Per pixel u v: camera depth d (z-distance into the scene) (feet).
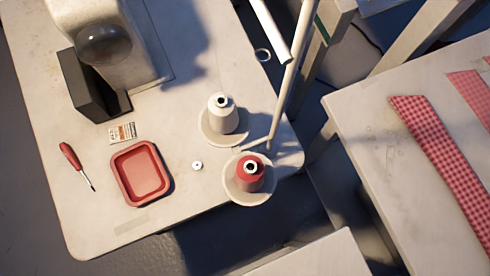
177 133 2.640
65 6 1.818
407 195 2.417
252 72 2.788
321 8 2.795
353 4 2.546
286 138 2.647
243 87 2.751
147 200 2.438
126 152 2.531
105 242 2.420
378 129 2.542
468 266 2.299
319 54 3.329
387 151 2.499
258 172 1.803
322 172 4.314
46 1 1.827
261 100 2.725
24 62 2.771
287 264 2.281
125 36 1.918
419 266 2.293
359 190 4.020
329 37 2.849
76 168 2.513
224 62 2.806
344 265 2.286
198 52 2.825
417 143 2.519
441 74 2.670
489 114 2.584
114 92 2.676
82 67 2.403
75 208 2.477
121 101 2.658
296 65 1.268
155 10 2.921
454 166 2.443
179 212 2.484
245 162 1.780
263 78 2.776
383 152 2.496
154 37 2.854
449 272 2.287
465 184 2.410
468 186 2.407
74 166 2.521
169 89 2.734
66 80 2.349
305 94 4.322
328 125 3.013
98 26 1.835
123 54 2.026
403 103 2.563
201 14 2.920
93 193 2.508
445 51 2.724
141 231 2.444
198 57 2.813
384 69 3.363
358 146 2.505
